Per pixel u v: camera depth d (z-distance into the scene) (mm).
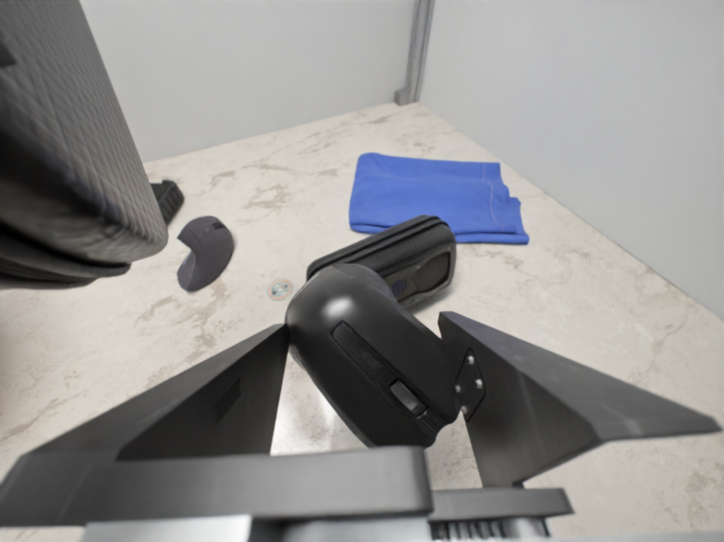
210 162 552
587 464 260
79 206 65
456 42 538
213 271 376
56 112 65
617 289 372
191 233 346
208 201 483
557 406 52
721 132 291
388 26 568
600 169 401
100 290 377
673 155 329
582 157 416
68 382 307
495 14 453
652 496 246
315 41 530
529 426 62
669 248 364
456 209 453
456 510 53
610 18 334
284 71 544
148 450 53
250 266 399
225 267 398
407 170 505
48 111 62
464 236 420
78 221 67
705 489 248
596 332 336
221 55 484
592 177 414
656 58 313
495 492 54
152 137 526
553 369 64
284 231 439
